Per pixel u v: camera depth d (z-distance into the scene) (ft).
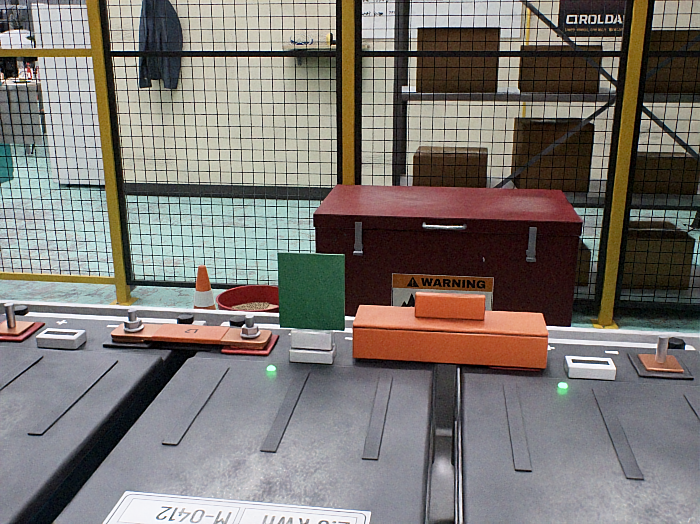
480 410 1.306
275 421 1.263
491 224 8.298
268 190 18.686
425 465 1.143
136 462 1.150
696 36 9.525
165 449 1.186
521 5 16.554
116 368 1.476
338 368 1.473
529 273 8.419
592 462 1.146
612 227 10.063
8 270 13.124
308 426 1.255
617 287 10.343
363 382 1.413
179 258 13.800
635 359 1.523
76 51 10.599
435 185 10.847
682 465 1.137
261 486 1.088
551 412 1.298
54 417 1.279
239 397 1.356
